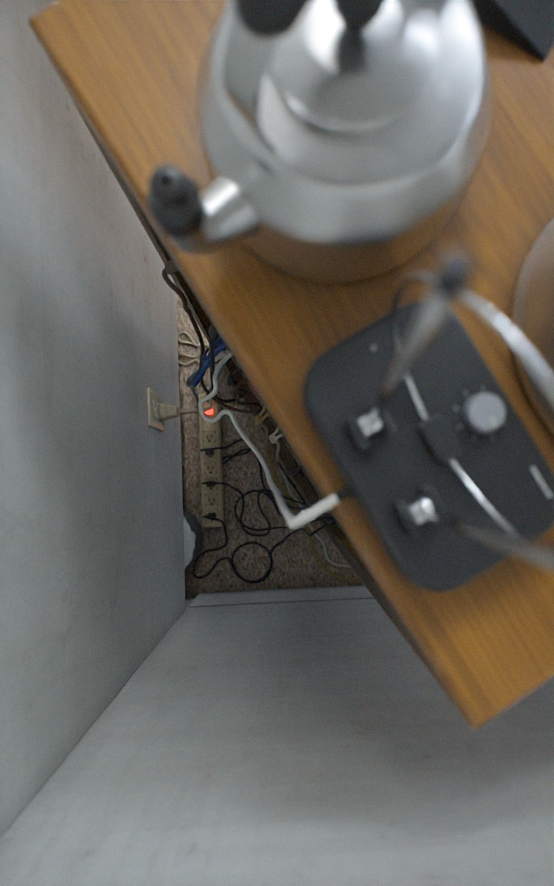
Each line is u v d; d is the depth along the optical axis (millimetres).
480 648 369
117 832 462
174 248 387
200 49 394
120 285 882
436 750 579
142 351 999
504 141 391
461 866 404
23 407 537
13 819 484
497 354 381
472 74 292
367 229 310
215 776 548
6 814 473
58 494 609
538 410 371
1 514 487
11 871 428
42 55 616
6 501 497
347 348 351
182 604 1265
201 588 1425
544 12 388
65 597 617
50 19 395
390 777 530
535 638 369
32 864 432
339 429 347
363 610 1213
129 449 888
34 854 443
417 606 370
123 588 829
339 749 592
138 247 1007
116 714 712
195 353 1463
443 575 342
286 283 384
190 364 1458
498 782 511
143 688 802
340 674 822
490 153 390
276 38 216
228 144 301
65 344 648
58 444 615
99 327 771
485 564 343
